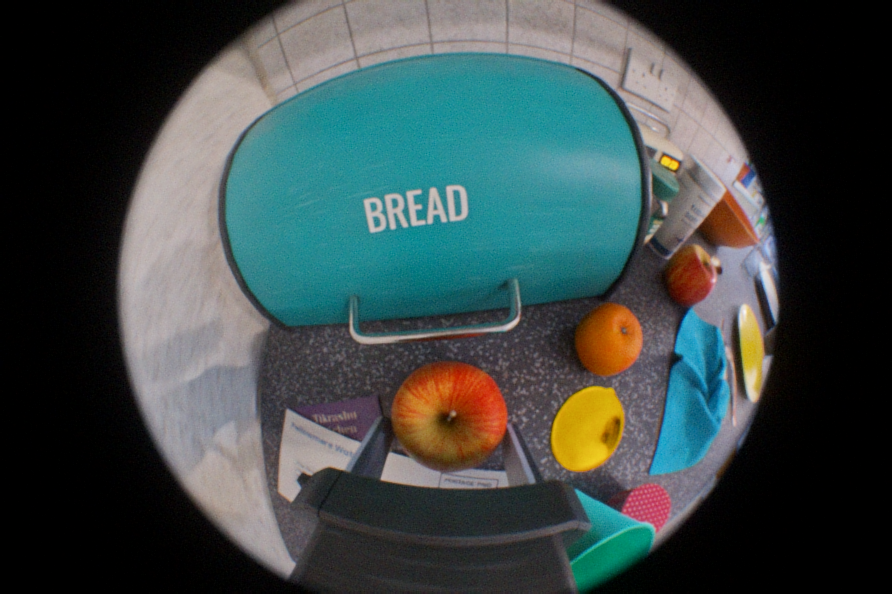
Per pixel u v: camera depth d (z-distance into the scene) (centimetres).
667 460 9.4
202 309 12.0
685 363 12.6
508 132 10.2
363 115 9.9
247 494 8.8
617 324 13.5
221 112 8.9
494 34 13.4
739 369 9.8
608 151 10.0
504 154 10.6
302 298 15.7
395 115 9.9
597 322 14.1
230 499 6.1
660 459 9.8
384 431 10.5
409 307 17.5
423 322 19.8
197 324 11.1
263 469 13.4
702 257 13.4
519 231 12.8
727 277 17.5
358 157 10.5
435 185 11.4
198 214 10.8
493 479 12.6
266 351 19.3
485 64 10.0
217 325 13.9
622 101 8.8
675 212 15.5
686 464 7.8
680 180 13.1
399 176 11.1
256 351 19.4
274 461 13.3
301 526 9.5
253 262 13.0
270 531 7.6
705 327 14.5
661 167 12.7
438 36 13.9
